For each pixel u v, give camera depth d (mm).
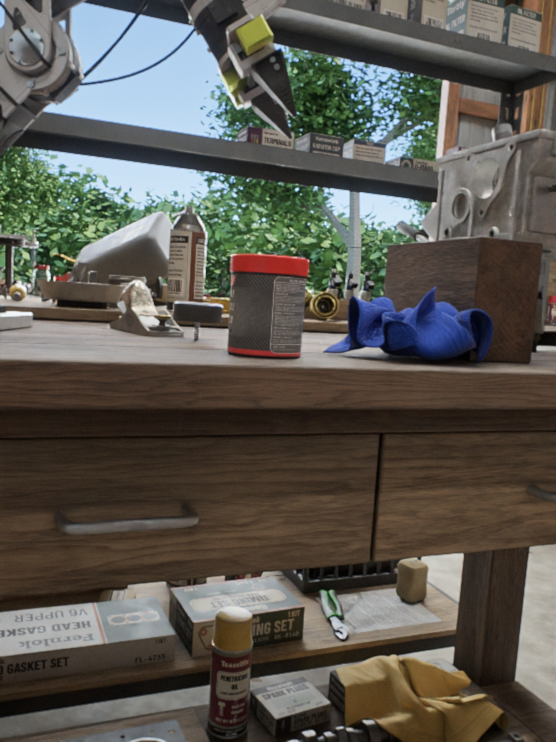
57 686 1199
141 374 539
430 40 1281
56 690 1198
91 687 1220
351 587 1689
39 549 584
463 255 788
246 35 653
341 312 1504
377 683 1218
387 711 1183
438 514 735
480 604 1327
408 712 1158
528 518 783
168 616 1485
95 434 571
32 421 551
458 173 911
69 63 715
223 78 747
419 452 716
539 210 797
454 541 747
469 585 1358
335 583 1670
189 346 731
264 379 578
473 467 744
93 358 543
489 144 848
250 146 1179
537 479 780
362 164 1261
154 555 622
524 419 738
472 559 1351
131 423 581
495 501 762
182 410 596
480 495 753
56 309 1089
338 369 603
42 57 697
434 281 840
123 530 569
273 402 584
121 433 579
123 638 1276
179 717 1160
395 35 1331
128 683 1248
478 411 714
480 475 749
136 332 884
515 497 772
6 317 789
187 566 636
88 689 1221
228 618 1112
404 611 1582
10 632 1272
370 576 1706
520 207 801
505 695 1298
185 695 1576
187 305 802
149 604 1422
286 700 1182
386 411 673
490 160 859
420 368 645
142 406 543
